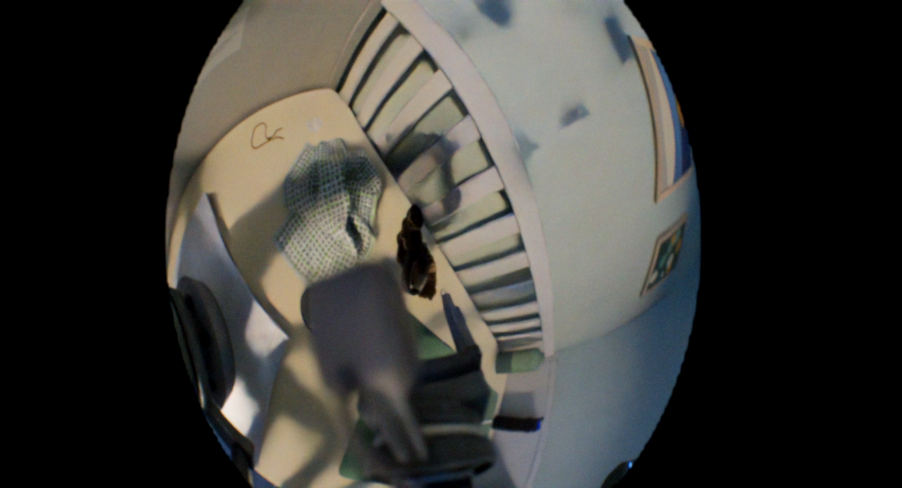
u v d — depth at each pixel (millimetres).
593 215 248
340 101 283
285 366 113
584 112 154
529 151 276
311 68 171
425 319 356
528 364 445
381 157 386
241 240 93
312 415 112
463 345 119
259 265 119
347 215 216
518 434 389
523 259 373
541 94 195
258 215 125
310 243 195
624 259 212
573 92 148
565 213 297
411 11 145
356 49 250
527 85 200
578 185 244
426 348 327
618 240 213
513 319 597
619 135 109
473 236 405
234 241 80
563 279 389
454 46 180
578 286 368
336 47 179
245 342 61
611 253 245
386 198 349
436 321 381
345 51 210
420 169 364
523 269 446
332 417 136
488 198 383
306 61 141
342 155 220
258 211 125
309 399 122
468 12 146
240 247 90
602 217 231
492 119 239
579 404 288
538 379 541
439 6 150
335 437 120
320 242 210
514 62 184
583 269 332
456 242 439
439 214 413
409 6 136
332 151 231
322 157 217
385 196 348
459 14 155
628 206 155
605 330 370
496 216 399
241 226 94
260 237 126
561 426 285
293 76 141
